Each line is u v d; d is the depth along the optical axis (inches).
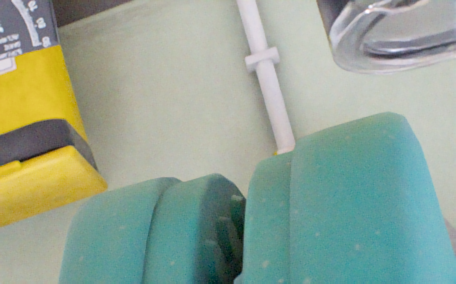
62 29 89.68
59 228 86.49
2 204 79.05
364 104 85.68
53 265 85.97
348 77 86.24
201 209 3.09
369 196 2.83
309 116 85.99
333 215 2.81
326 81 86.37
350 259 2.70
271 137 86.00
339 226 2.78
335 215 2.80
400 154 2.97
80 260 3.05
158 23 88.84
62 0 90.00
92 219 3.17
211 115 86.88
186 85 87.58
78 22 89.63
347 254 2.71
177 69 87.91
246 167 85.77
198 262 2.96
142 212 3.09
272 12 87.95
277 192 2.98
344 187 2.86
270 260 2.82
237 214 3.35
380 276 2.66
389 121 3.08
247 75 87.18
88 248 3.07
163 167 86.50
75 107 82.38
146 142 87.04
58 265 85.93
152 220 3.09
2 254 86.60
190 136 86.74
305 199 2.88
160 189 3.23
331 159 2.96
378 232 2.74
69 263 3.08
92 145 87.49
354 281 2.66
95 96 88.25
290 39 87.35
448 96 85.06
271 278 2.77
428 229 2.92
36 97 75.86
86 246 3.08
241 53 87.58
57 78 78.63
